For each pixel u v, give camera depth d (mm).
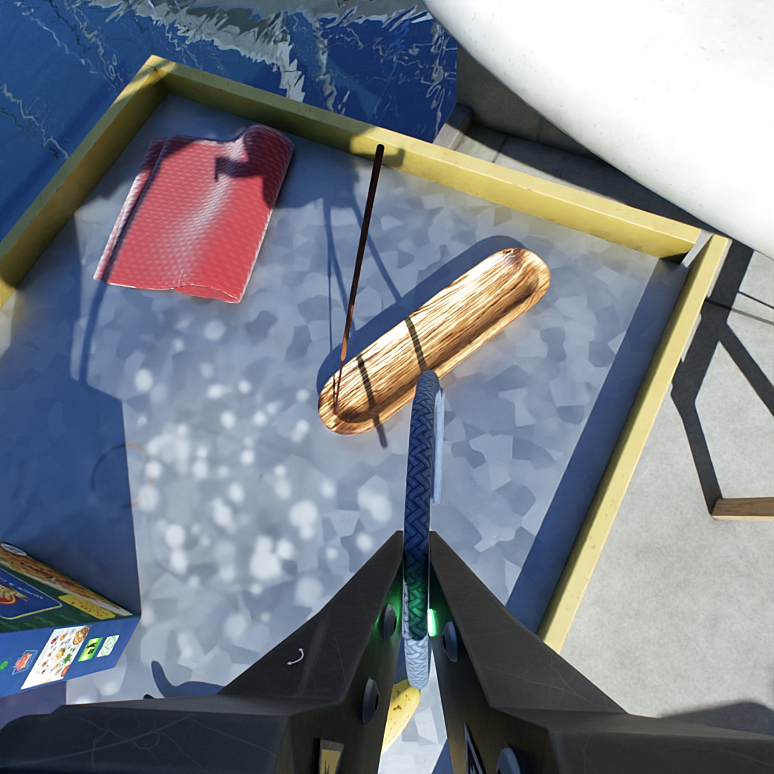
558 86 572
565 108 583
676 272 415
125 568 392
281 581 376
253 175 465
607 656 1143
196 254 448
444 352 399
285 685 69
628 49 534
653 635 1145
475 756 73
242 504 397
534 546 363
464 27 615
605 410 387
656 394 358
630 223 403
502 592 356
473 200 459
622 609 1168
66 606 331
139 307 465
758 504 1091
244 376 431
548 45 559
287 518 390
